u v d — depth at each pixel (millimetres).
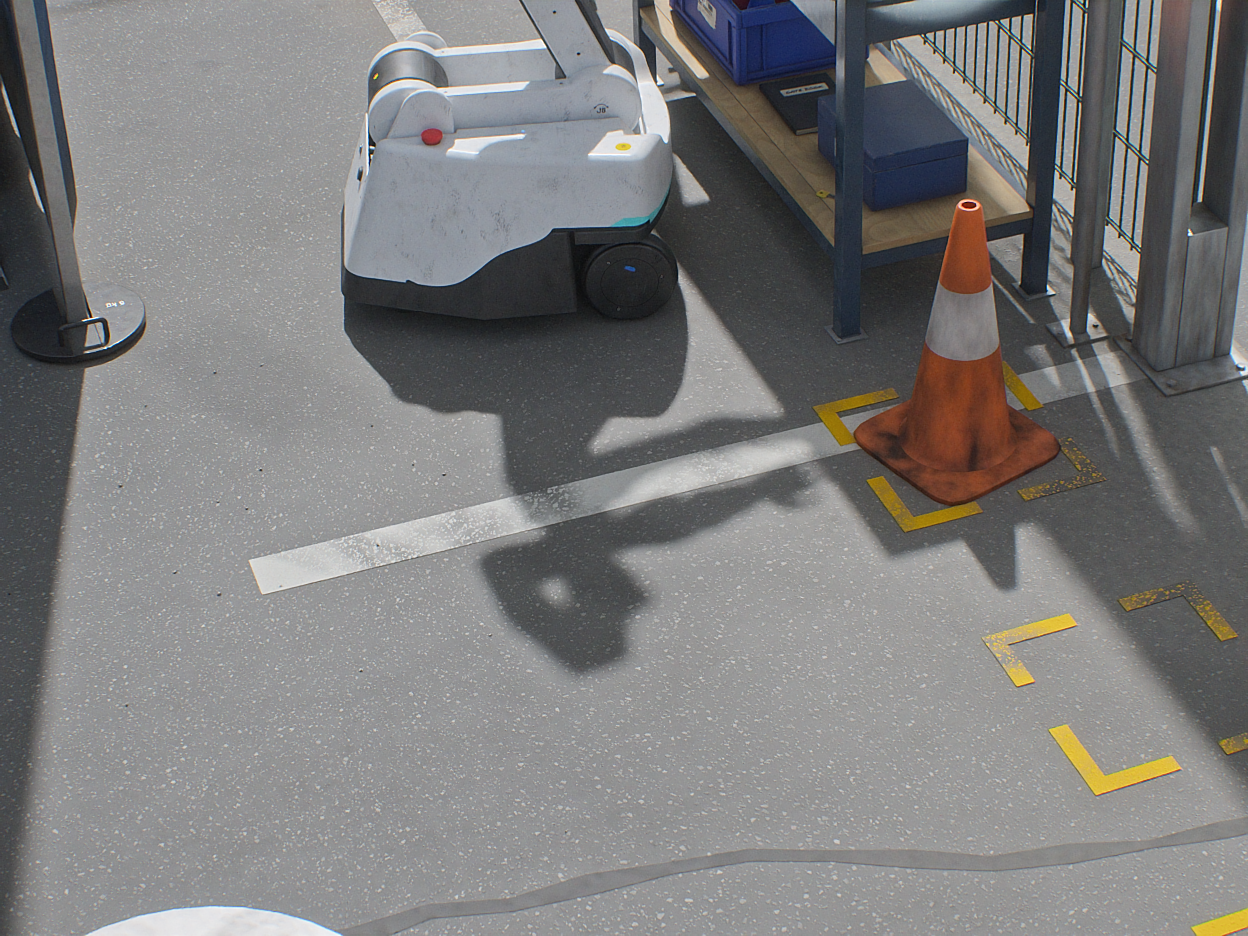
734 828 3799
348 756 3957
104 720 4042
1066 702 3992
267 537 4410
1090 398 4652
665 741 3959
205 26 6012
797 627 4166
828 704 4013
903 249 4763
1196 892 3647
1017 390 4677
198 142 5552
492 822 3829
